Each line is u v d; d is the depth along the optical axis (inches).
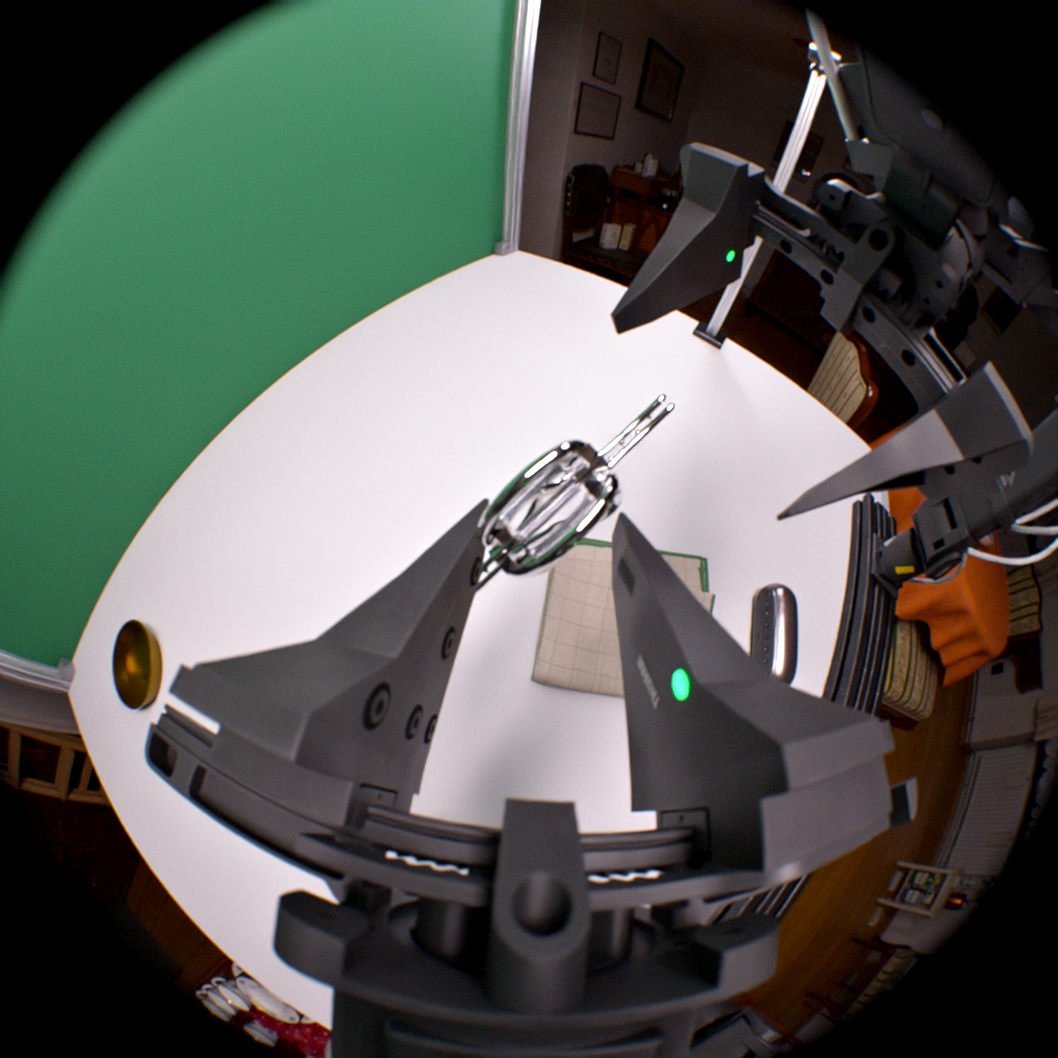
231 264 8.97
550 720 10.02
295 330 14.91
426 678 2.57
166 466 11.60
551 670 10.22
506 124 13.47
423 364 16.59
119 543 9.89
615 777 9.24
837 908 18.49
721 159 2.21
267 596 10.82
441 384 15.94
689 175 2.69
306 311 14.71
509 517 2.92
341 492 12.98
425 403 15.32
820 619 11.95
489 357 17.07
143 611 9.42
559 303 20.29
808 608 12.16
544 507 2.99
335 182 9.99
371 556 11.93
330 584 11.32
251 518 12.12
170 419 10.68
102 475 7.78
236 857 5.79
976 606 15.85
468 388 15.90
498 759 9.35
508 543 3.04
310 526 12.22
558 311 19.77
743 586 12.45
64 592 6.29
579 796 8.92
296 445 13.90
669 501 13.90
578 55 19.35
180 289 7.43
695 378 17.90
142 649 8.57
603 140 43.20
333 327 17.11
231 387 13.32
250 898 4.90
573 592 11.53
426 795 8.58
